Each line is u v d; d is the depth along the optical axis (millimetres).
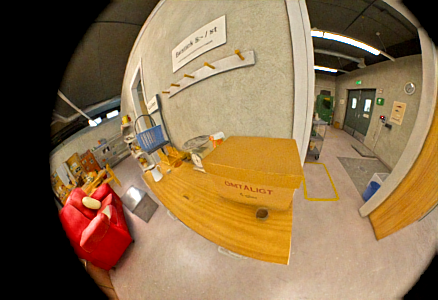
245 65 328
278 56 283
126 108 1089
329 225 722
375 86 1184
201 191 394
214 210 312
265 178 223
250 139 385
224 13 173
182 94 489
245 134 524
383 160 1247
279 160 248
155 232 580
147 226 594
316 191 1205
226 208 323
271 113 429
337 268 286
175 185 412
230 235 230
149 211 750
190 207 310
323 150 2209
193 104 510
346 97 3003
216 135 423
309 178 1461
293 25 173
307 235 704
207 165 266
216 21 200
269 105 412
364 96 1914
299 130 419
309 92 321
